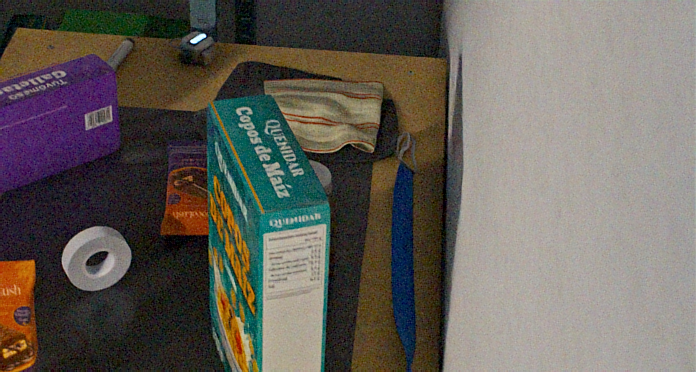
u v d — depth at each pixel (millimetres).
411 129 1881
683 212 314
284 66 2001
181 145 1798
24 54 1997
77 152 1767
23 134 1700
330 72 1993
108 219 1691
